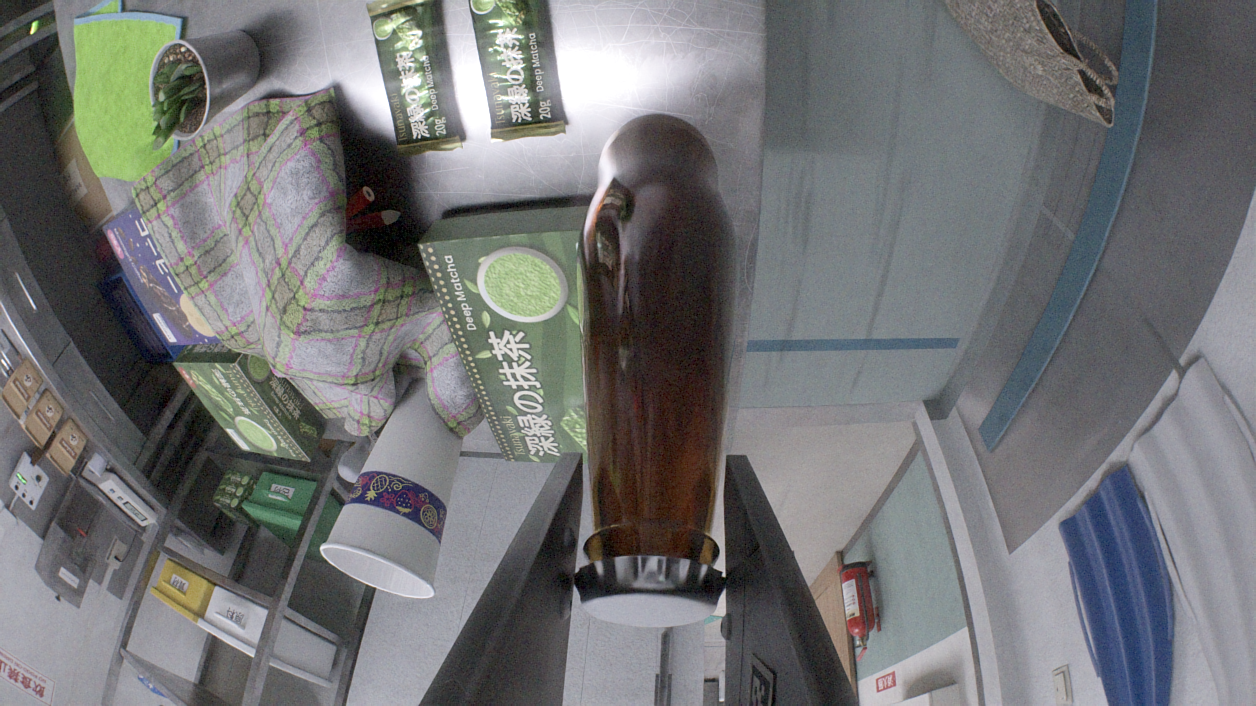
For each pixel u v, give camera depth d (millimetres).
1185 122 303
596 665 1029
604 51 210
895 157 993
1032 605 817
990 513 1139
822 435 1751
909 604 1581
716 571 83
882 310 1320
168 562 883
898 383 1527
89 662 701
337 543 260
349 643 1064
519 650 51
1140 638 361
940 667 1204
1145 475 492
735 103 223
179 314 309
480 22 189
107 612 927
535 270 264
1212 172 266
